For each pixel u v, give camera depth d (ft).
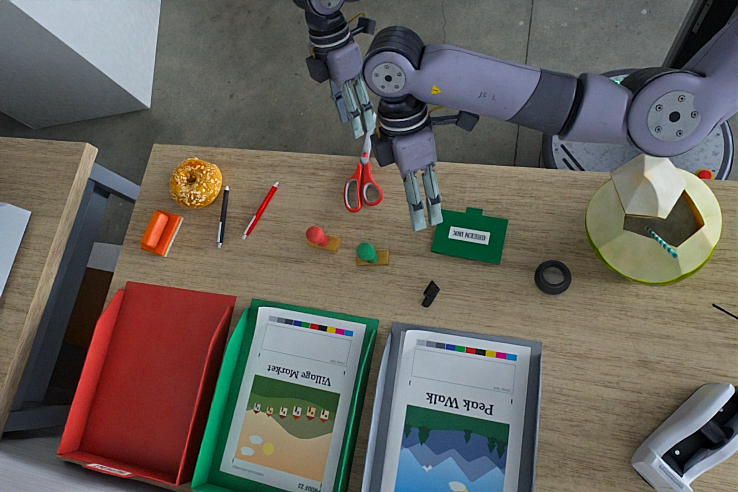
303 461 2.873
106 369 3.330
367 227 3.207
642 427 2.555
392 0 7.234
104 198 4.282
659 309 2.690
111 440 3.179
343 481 2.697
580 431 2.613
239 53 7.603
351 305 3.085
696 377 2.563
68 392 6.000
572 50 6.374
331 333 3.049
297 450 2.898
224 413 3.061
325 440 2.878
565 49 6.400
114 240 7.154
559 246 2.902
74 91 7.182
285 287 3.218
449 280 2.991
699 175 4.755
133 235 3.600
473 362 2.811
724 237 2.718
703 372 2.562
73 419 3.153
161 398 3.183
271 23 7.627
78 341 4.918
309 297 3.162
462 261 3.006
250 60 7.516
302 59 7.302
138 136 7.594
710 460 2.246
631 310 2.720
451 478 2.671
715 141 4.840
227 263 3.363
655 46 6.139
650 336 2.664
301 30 7.457
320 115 6.959
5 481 2.781
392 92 1.952
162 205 3.616
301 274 3.219
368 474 2.710
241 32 7.712
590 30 6.396
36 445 3.576
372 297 3.069
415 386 2.845
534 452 2.492
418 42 1.959
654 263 2.392
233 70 7.536
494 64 1.888
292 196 3.394
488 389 2.753
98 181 4.042
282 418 2.970
